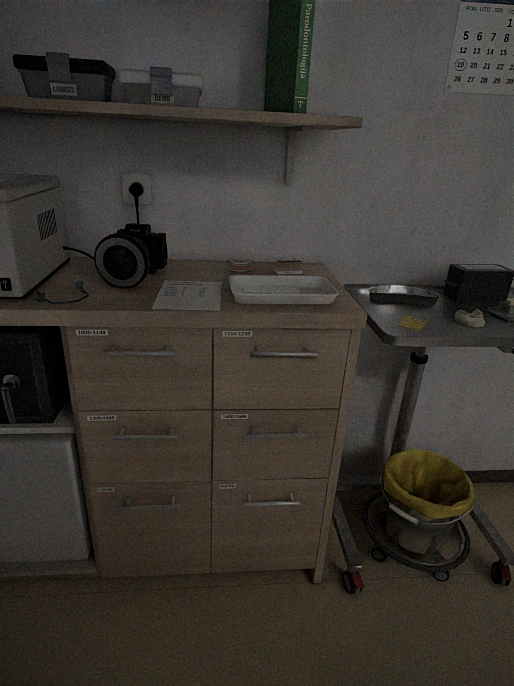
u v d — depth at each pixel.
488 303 1.281
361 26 1.125
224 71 1.141
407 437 1.570
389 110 1.214
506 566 1.397
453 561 1.348
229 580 1.375
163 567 1.288
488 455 1.786
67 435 1.115
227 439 1.113
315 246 1.357
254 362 1.027
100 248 1.020
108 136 1.180
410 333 1.044
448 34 1.150
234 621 1.259
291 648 1.199
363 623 1.272
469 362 1.588
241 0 1.081
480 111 1.236
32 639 1.188
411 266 1.413
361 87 1.184
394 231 1.359
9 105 0.917
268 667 1.153
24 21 1.061
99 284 1.077
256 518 1.238
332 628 1.254
